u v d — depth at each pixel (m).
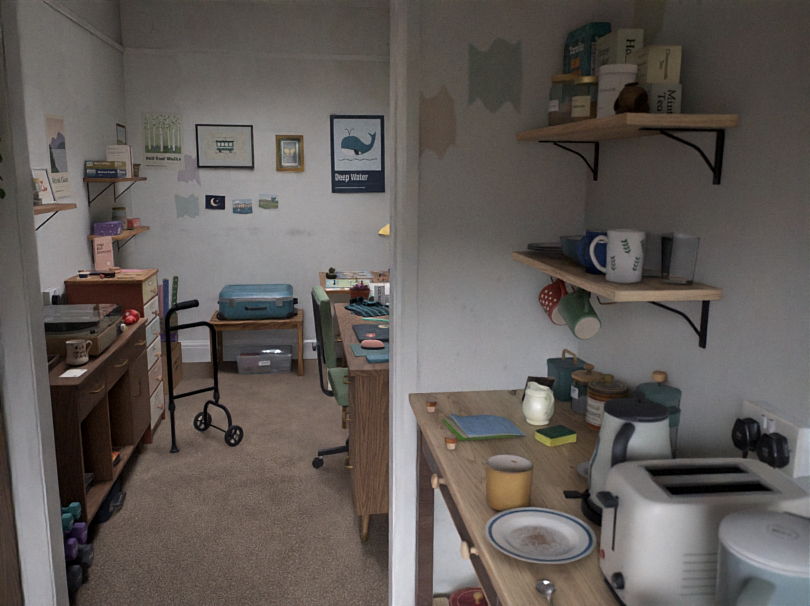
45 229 3.510
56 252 3.660
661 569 0.963
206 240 5.431
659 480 1.024
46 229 3.524
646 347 1.699
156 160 5.269
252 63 5.245
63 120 3.800
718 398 1.406
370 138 5.466
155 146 5.251
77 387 2.575
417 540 2.070
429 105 1.934
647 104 1.372
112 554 2.779
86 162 4.144
